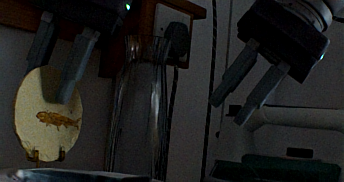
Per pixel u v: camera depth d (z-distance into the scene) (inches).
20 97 15.48
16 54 27.22
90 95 32.19
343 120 21.53
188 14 30.37
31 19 27.18
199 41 42.27
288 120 23.82
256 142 51.42
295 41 17.42
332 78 49.68
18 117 15.33
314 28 17.48
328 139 49.06
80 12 16.06
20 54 27.46
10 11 25.92
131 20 30.95
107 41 32.36
